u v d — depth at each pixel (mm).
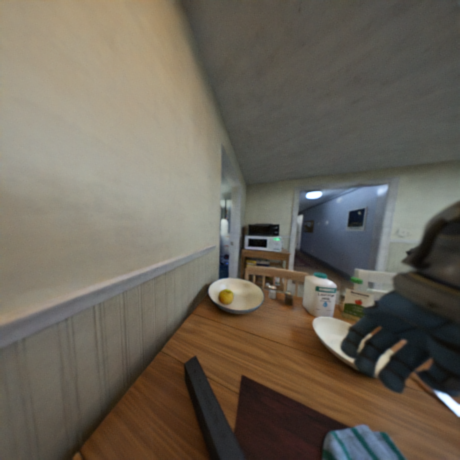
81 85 185
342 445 188
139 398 241
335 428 207
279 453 183
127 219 259
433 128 832
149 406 230
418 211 1308
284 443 192
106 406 241
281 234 1838
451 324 89
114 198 235
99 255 218
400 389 112
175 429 204
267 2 376
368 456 176
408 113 727
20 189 143
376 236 1479
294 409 228
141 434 199
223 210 3101
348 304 455
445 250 93
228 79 573
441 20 404
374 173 1413
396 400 243
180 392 250
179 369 291
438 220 92
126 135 249
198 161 523
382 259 1432
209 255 695
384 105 683
